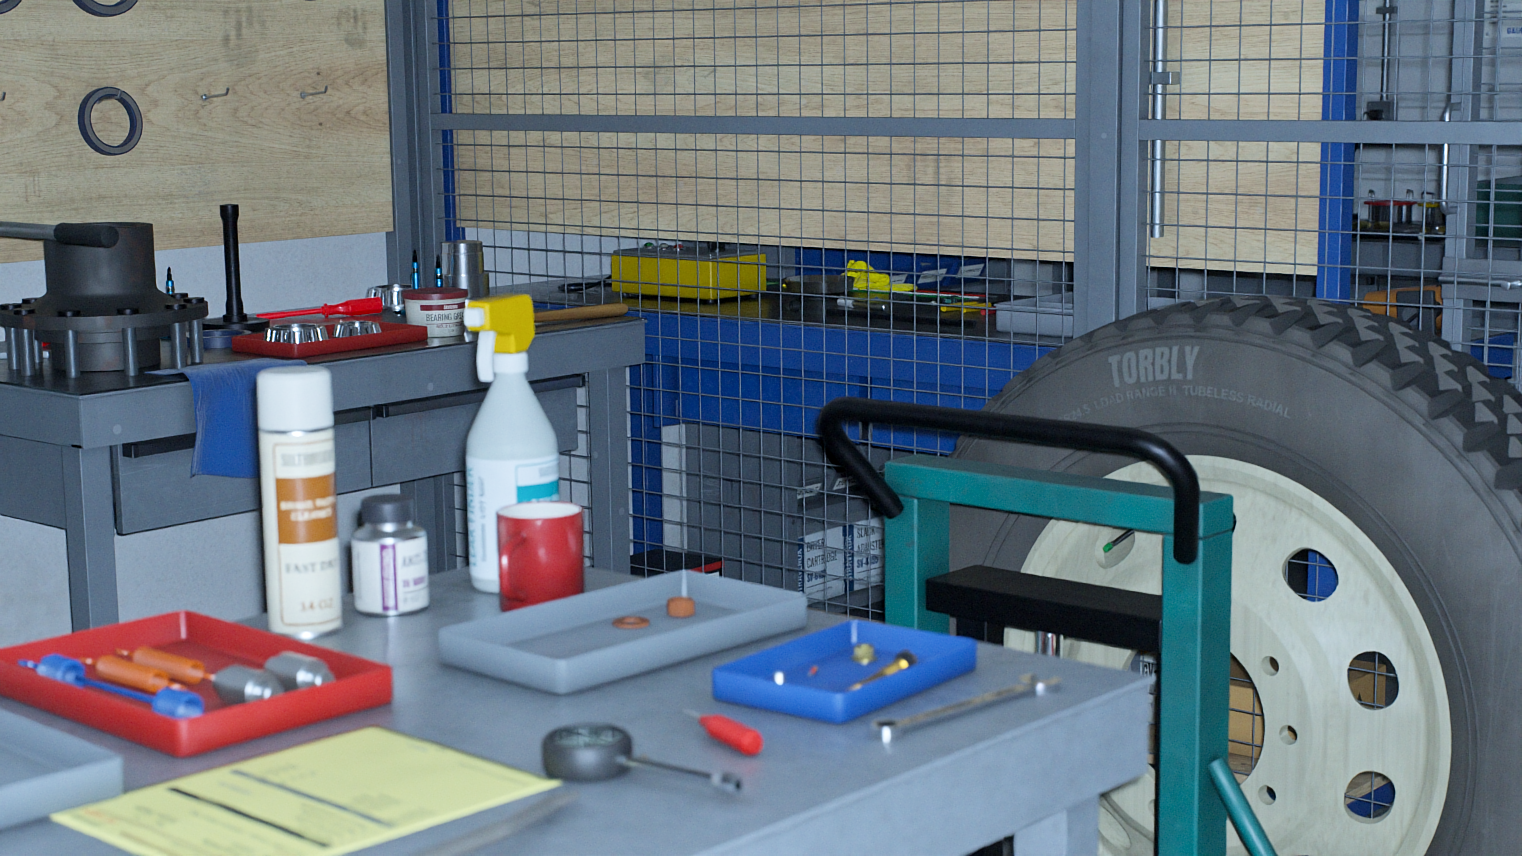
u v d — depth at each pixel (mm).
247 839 1506
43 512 3704
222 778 1636
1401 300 3823
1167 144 3639
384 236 4733
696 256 4546
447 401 4025
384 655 1970
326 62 4518
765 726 1745
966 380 3954
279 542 2023
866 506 5521
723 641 1965
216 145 4344
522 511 2137
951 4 3879
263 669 1918
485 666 1894
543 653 1957
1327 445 2792
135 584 4362
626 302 4586
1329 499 2826
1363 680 3937
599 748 1613
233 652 1970
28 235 3317
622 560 4384
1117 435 2410
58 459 3654
